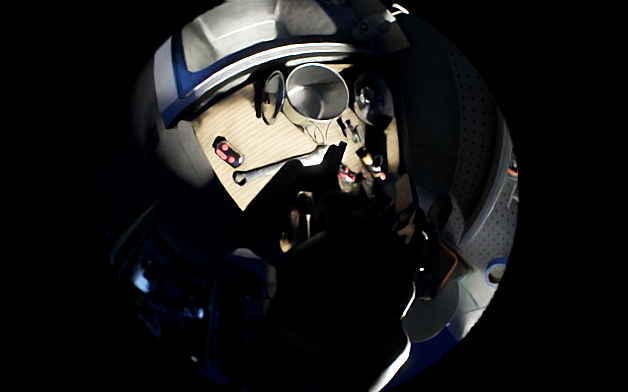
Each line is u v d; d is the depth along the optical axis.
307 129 0.232
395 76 0.177
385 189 0.322
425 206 0.194
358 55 0.154
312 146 0.253
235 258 0.497
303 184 0.075
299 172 0.066
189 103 0.108
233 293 1.308
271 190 0.058
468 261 0.109
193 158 0.753
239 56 0.097
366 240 0.051
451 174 0.175
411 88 0.162
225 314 0.947
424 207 0.197
